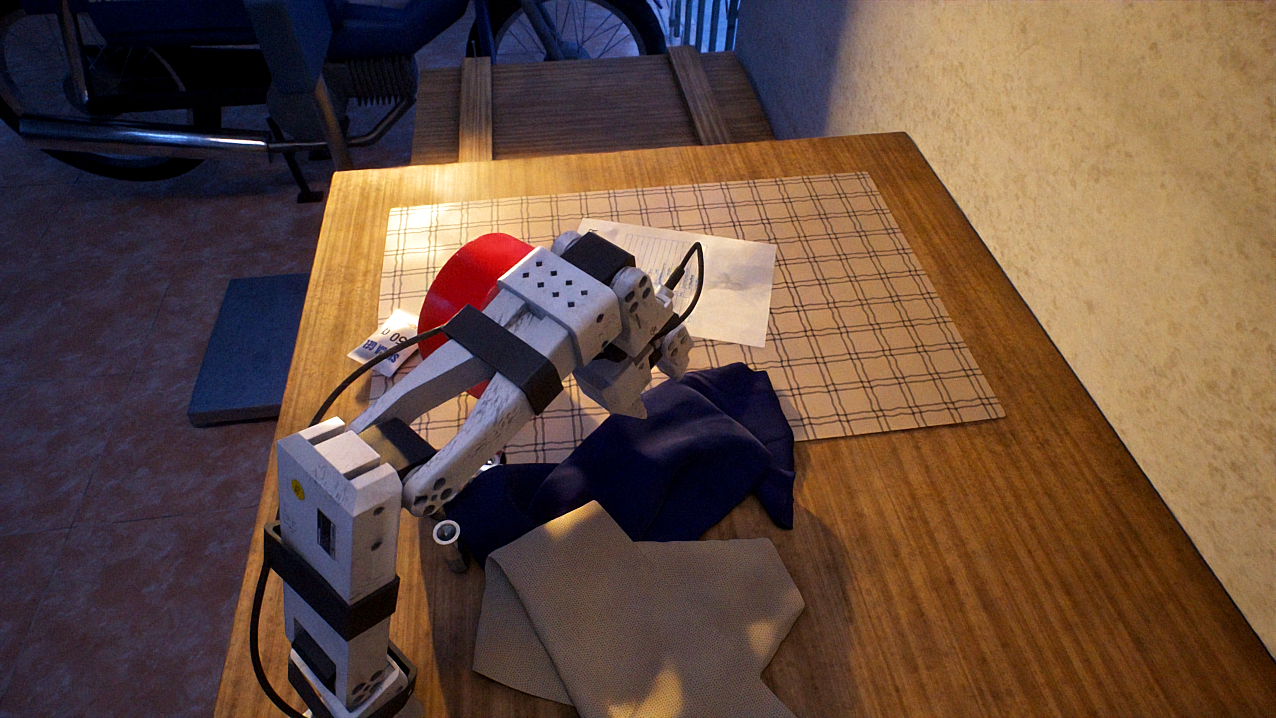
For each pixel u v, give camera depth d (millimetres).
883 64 931
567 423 595
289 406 606
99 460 1504
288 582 317
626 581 495
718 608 483
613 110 1400
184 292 1831
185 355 1694
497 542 512
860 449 583
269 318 1677
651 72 1498
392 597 312
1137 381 569
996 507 549
